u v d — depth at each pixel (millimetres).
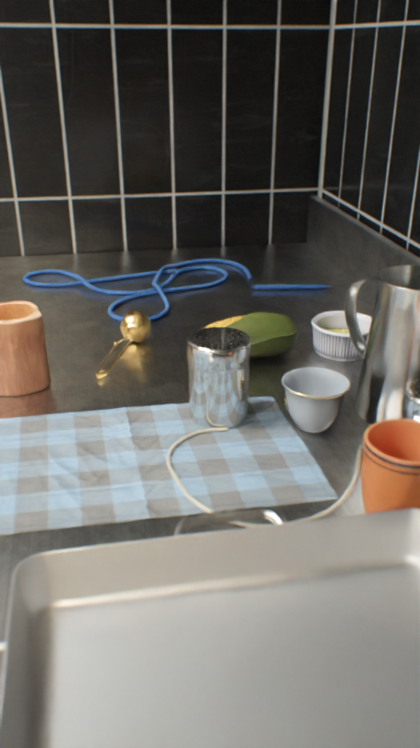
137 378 886
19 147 1312
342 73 1285
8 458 714
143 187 1385
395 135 1093
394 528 559
